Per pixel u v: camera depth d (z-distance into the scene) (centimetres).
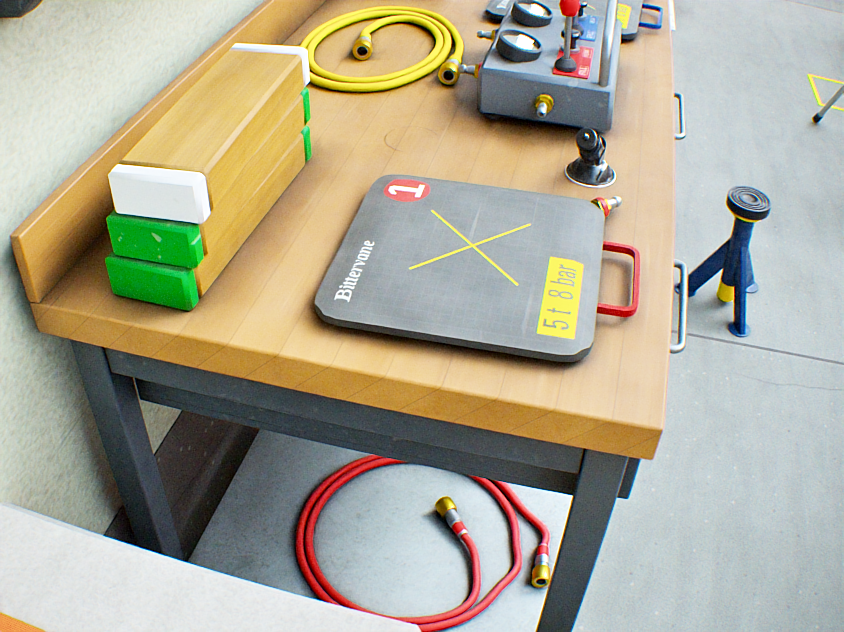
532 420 70.9
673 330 196.6
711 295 205.6
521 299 76.6
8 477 88.9
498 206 88.2
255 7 127.0
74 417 100.2
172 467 127.8
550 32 112.3
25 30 78.5
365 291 78.8
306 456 141.0
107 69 93.6
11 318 85.6
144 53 100.3
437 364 74.4
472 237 84.2
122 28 94.6
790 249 218.5
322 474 137.9
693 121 277.2
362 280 80.0
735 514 153.8
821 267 211.5
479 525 127.9
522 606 116.1
